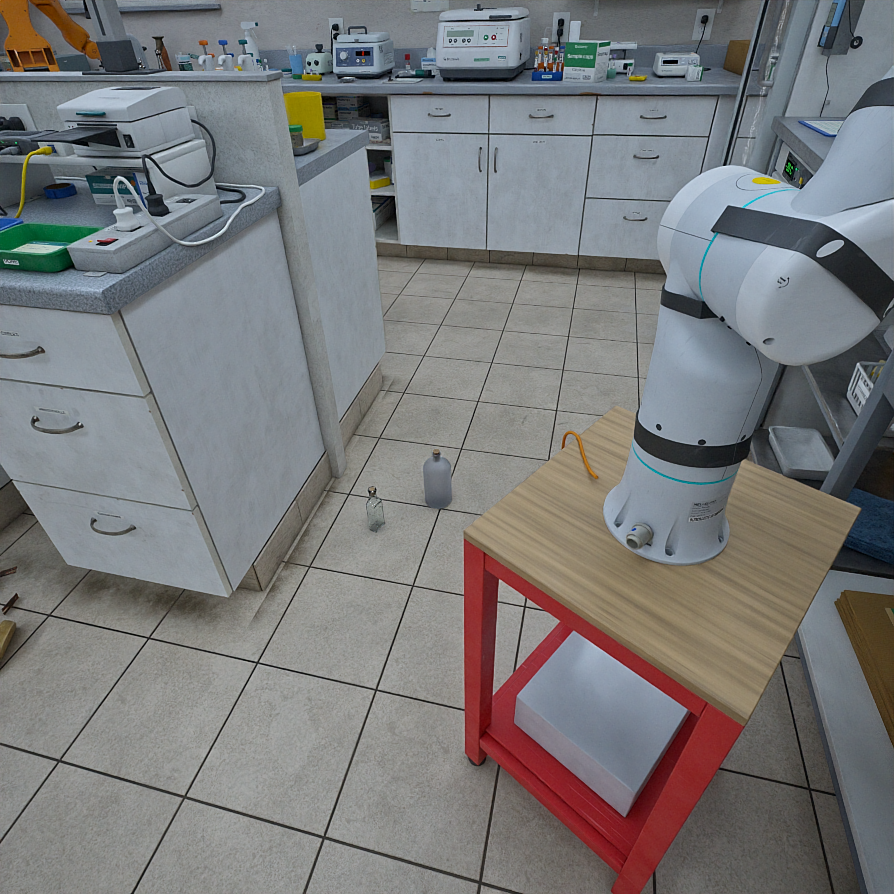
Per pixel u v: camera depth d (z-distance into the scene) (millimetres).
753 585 683
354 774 1169
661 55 2681
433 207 3113
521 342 2577
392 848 1067
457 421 2117
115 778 1177
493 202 3021
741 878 1017
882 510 1461
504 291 3015
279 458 1534
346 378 1955
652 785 1002
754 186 502
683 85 2494
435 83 2739
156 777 1175
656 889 1009
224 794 1146
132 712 1284
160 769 1187
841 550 1414
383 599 1505
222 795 1145
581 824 969
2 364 1061
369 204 1953
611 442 904
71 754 1216
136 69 1286
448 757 1190
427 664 1356
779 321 448
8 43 2772
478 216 3084
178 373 1098
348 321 1908
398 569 1582
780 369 1665
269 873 1041
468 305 2893
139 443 1105
